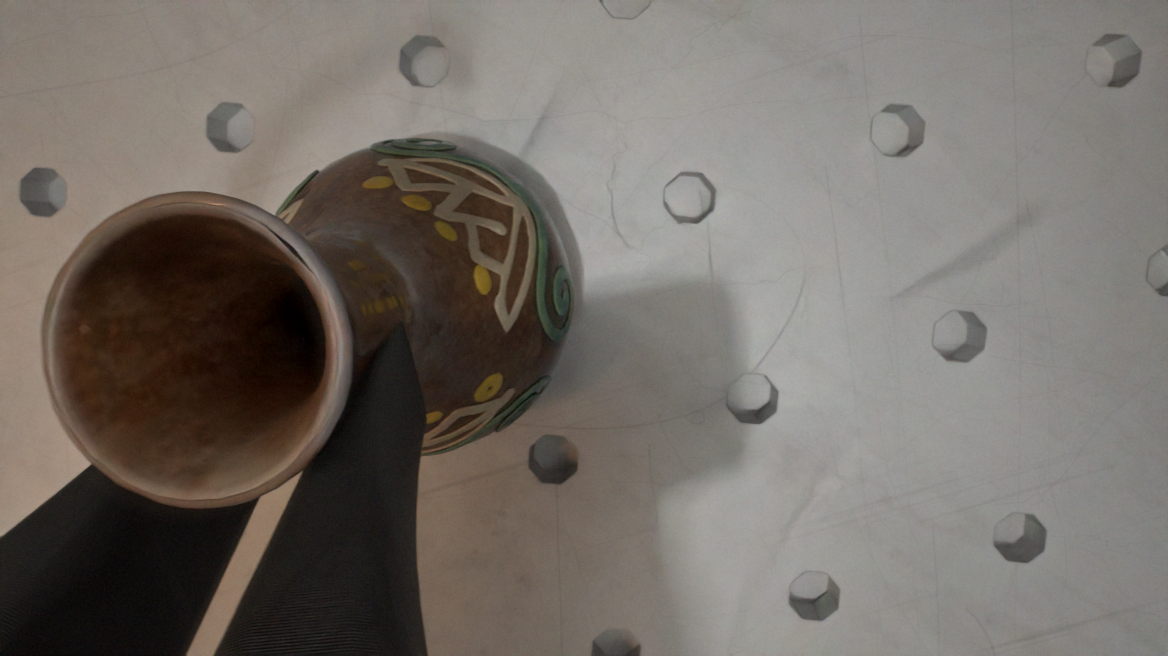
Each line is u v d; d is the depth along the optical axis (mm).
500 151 225
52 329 100
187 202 98
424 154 185
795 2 218
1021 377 221
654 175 223
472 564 233
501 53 224
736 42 220
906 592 226
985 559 225
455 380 171
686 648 231
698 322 225
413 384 142
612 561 230
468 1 223
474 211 177
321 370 143
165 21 228
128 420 105
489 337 173
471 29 224
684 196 235
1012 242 219
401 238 159
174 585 112
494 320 173
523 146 225
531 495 230
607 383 227
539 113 224
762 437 226
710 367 226
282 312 146
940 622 226
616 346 227
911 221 220
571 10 222
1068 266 219
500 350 177
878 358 223
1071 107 216
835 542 227
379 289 133
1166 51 214
